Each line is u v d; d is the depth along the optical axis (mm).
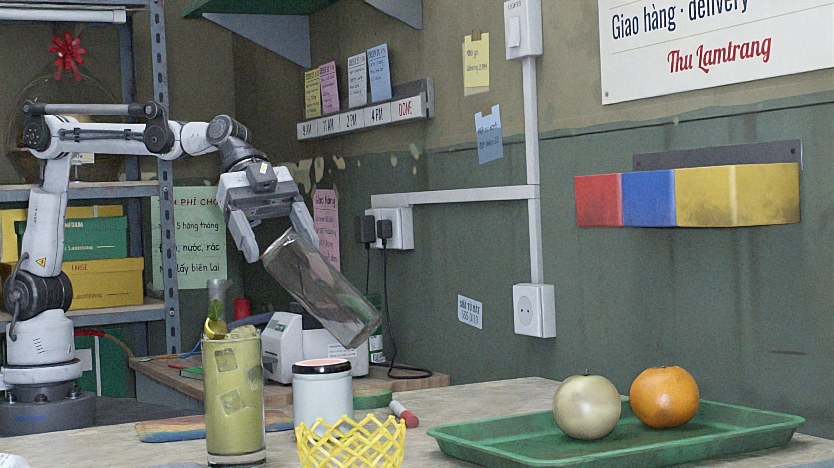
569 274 2051
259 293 3597
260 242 3563
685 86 1737
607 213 1744
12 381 1924
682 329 1782
